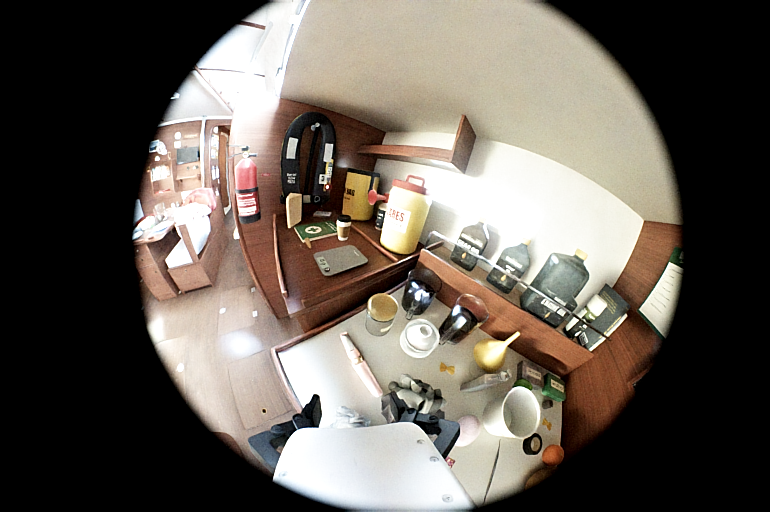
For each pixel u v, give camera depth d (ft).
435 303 1.670
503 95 0.624
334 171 2.464
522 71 0.316
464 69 0.521
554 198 1.171
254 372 1.139
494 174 1.643
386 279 1.585
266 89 1.505
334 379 0.635
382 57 0.532
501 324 1.209
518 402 0.489
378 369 0.816
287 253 1.249
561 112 0.410
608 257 0.690
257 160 1.239
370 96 1.213
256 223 1.638
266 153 1.305
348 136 2.257
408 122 1.942
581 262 0.760
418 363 0.936
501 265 1.446
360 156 2.721
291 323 2.711
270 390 1.053
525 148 1.254
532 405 0.380
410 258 1.811
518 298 1.393
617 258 0.583
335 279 1.210
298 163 1.707
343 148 2.333
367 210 2.671
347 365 0.770
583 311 0.729
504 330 1.186
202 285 1.452
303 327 0.868
